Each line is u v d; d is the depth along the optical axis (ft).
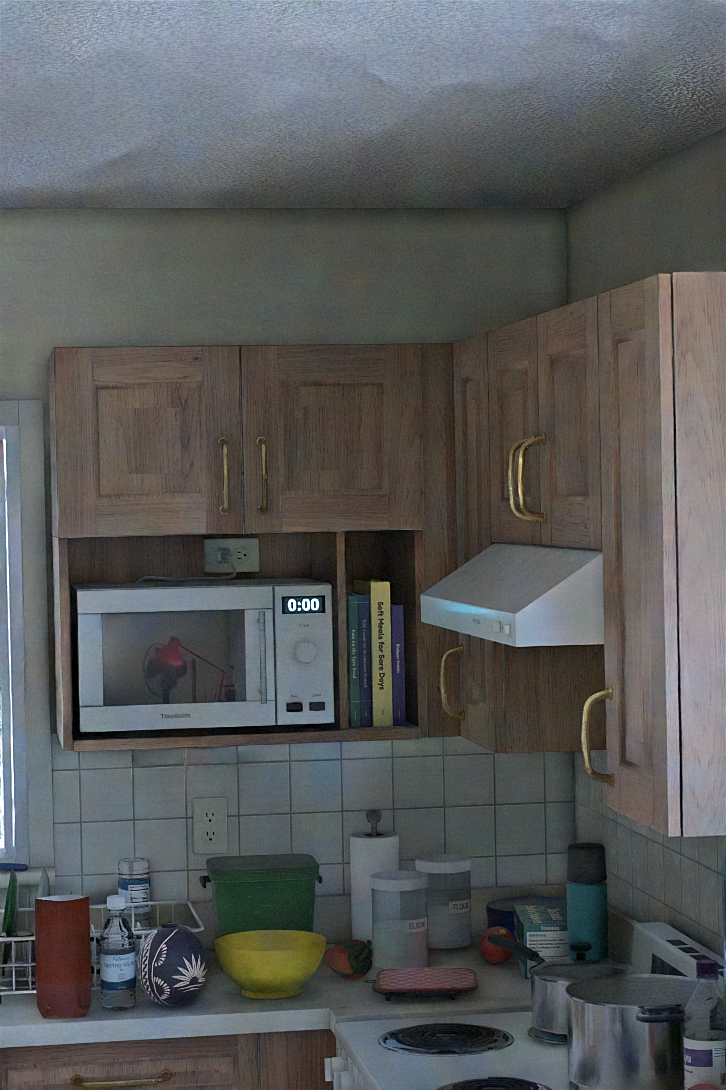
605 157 13.937
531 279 16.321
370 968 14.914
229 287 15.985
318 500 14.823
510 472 12.791
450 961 15.413
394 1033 13.356
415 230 16.185
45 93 11.366
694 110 12.279
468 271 16.249
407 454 14.910
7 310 15.749
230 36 10.061
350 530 14.861
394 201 15.811
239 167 14.038
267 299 16.028
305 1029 14.058
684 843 13.834
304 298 16.069
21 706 15.815
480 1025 13.624
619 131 12.942
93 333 15.843
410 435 14.911
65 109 11.840
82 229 15.821
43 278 15.784
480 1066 12.690
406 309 16.183
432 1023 13.589
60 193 15.048
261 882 15.214
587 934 14.455
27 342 15.773
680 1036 11.848
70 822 15.840
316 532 15.814
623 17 9.831
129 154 13.420
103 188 14.851
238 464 14.738
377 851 15.660
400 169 14.268
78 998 13.942
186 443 14.697
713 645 10.489
